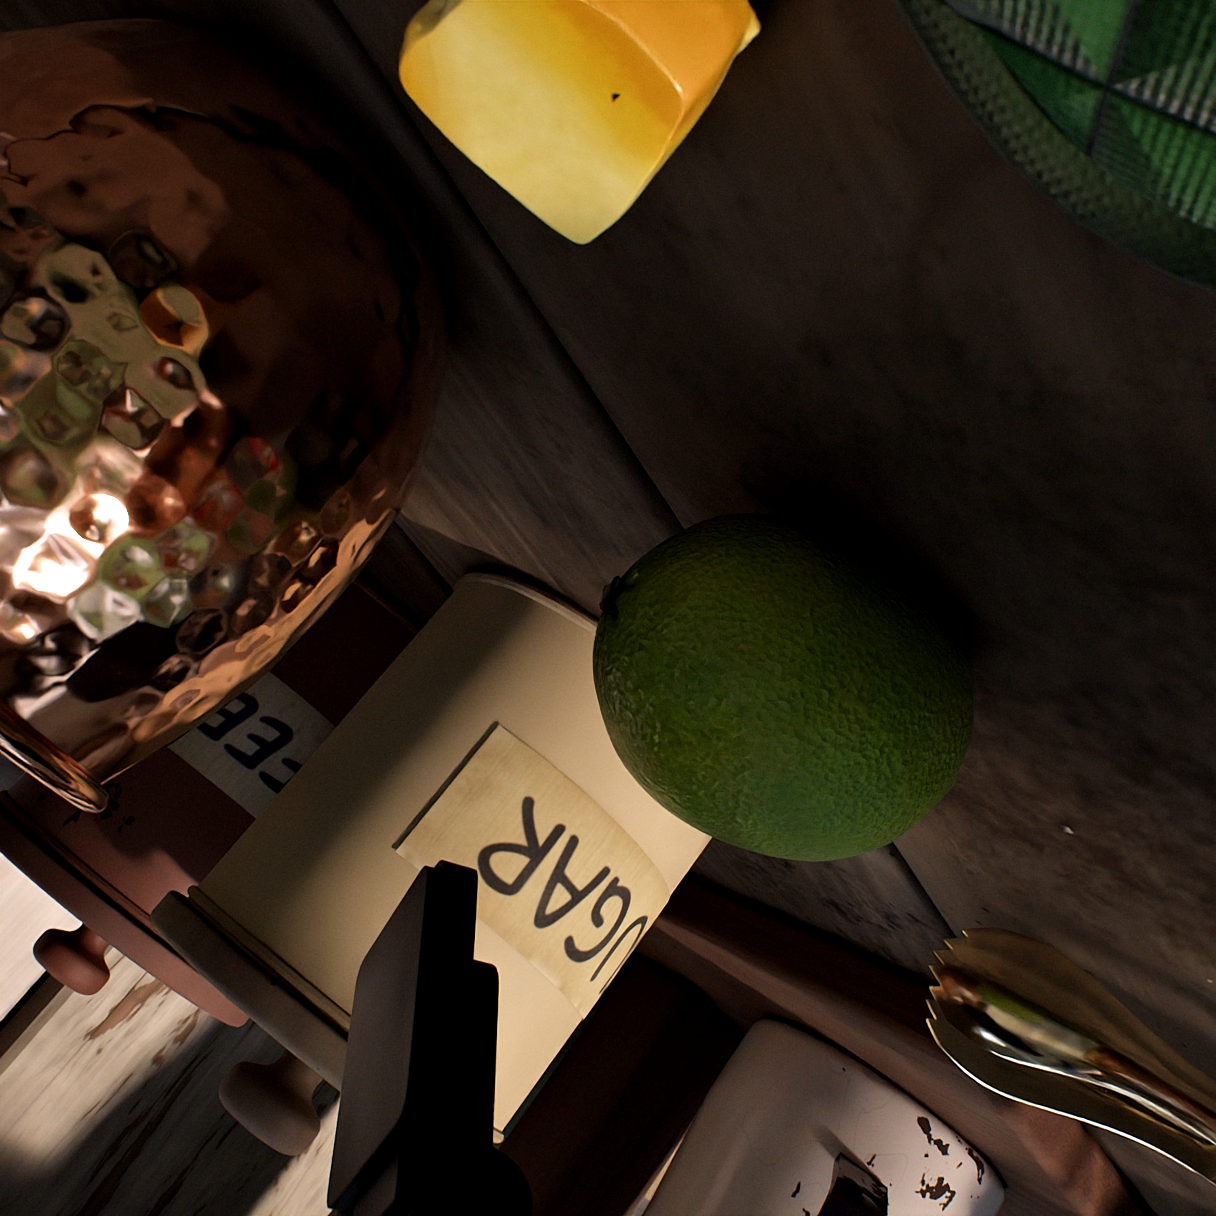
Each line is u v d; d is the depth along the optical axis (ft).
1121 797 0.637
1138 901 0.719
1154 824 0.637
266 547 0.543
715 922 1.281
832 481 0.576
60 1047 1.487
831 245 0.454
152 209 0.495
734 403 0.577
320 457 0.548
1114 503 0.467
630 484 0.713
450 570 1.054
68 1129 1.511
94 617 0.502
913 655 0.548
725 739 0.534
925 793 0.563
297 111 0.557
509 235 0.585
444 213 0.609
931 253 0.426
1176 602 0.489
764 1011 1.378
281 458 0.531
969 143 0.381
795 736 0.530
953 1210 1.204
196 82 0.533
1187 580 0.475
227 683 0.585
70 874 1.099
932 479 0.527
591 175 0.381
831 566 0.553
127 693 0.533
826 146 0.418
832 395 0.525
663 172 0.481
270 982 0.792
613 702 0.566
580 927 0.871
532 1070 0.887
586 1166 1.455
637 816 0.890
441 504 0.938
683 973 1.521
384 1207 0.486
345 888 0.829
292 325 0.524
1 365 0.468
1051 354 0.428
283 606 0.575
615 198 0.385
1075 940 0.824
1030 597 0.549
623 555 0.796
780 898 1.211
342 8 0.528
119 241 0.486
